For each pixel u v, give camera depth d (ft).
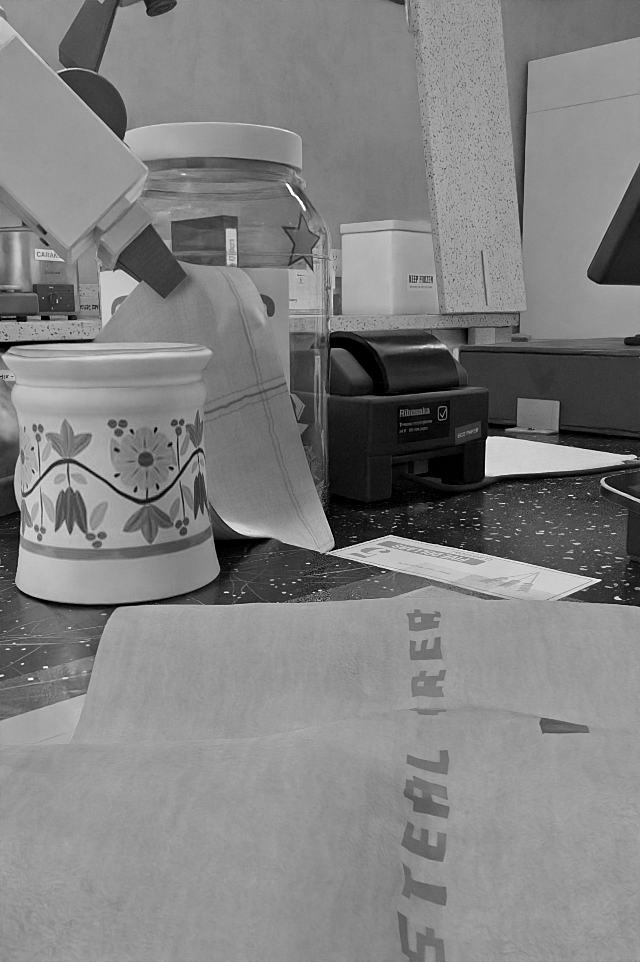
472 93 9.834
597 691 0.806
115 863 0.513
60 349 1.213
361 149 11.484
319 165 11.026
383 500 2.475
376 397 2.335
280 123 10.530
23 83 1.451
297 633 0.898
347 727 0.654
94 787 0.563
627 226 3.553
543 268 13.758
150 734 0.822
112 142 1.493
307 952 0.481
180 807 0.551
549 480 2.743
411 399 2.390
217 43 9.797
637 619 0.878
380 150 11.721
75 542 1.236
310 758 0.605
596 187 13.003
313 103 10.840
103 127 1.487
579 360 3.659
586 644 0.853
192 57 9.602
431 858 0.575
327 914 0.503
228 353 1.691
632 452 3.258
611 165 12.806
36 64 1.453
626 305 12.917
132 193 1.571
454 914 0.544
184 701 0.855
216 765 0.595
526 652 0.853
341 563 1.439
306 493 1.846
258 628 0.908
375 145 11.647
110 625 0.919
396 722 0.683
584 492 2.562
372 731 0.659
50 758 0.593
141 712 0.847
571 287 13.476
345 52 11.095
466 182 9.738
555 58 13.186
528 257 13.913
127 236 1.519
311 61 10.739
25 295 6.546
